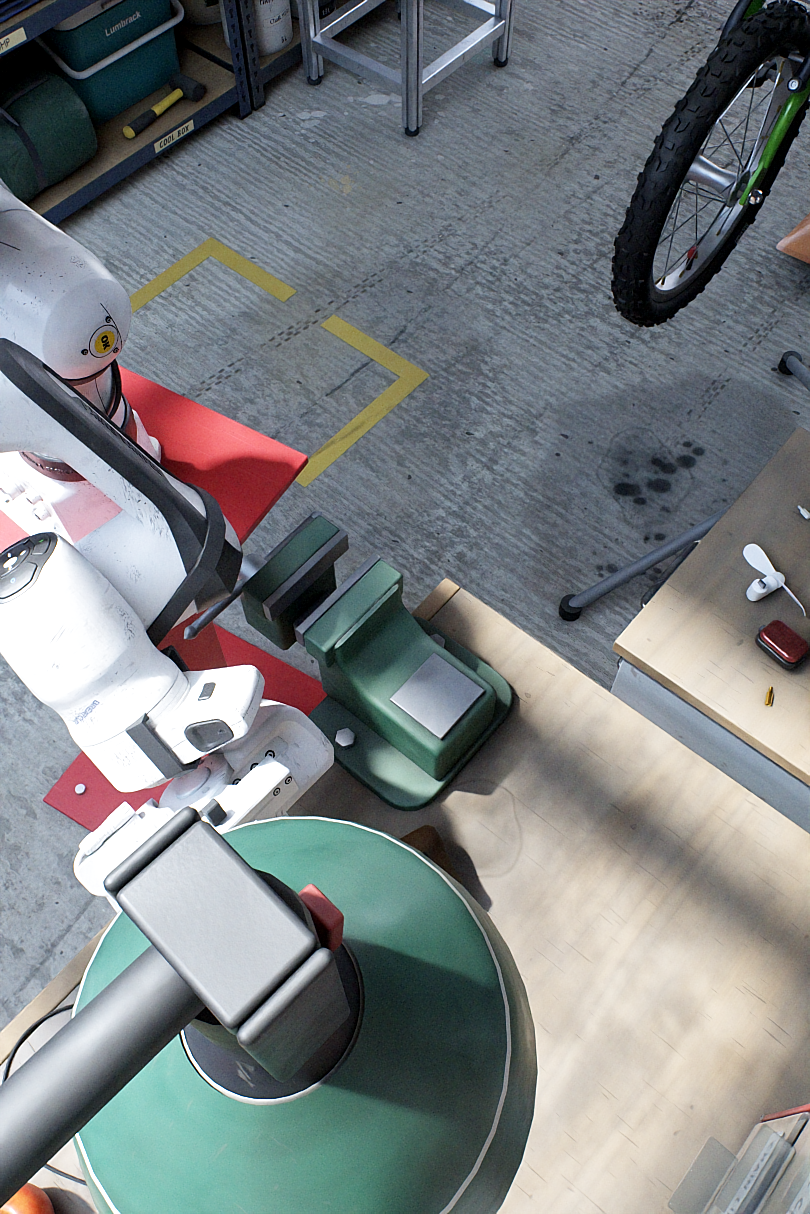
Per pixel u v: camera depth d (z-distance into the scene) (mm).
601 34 3029
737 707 939
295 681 1978
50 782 1895
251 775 735
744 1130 795
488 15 2858
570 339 2429
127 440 742
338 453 2267
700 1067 818
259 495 1201
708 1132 795
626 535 2152
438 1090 276
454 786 936
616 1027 833
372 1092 262
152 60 2682
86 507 1117
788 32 1135
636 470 2236
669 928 871
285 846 312
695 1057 821
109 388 1025
